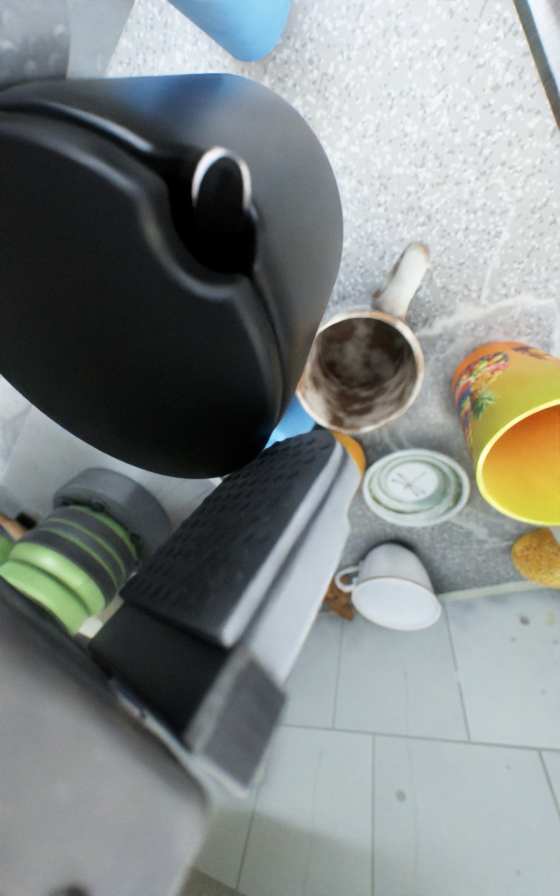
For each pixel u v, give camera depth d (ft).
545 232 0.668
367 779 1.036
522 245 0.689
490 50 0.566
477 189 0.664
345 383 0.921
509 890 0.721
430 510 1.072
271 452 0.262
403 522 1.096
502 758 0.881
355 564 1.393
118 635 0.180
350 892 0.872
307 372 0.767
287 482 0.193
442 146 0.646
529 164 0.624
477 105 0.604
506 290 0.738
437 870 0.806
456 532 1.141
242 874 1.056
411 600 1.216
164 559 0.210
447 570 1.251
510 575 1.171
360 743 1.125
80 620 1.199
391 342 0.850
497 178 0.647
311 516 0.169
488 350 0.771
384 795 0.979
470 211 0.685
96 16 2.860
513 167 0.633
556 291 0.712
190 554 0.193
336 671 1.389
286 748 1.275
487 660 1.073
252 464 0.269
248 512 0.195
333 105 0.662
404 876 0.833
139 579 0.201
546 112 0.584
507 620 1.124
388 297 0.581
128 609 0.200
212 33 0.556
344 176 0.717
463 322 0.796
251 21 0.524
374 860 0.889
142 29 0.688
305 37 0.624
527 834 0.762
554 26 0.527
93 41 2.958
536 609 1.094
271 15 0.551
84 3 2.838
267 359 0.181
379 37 0.596
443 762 0.951
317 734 1.240
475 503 1.056
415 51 0.592
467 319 0.790
